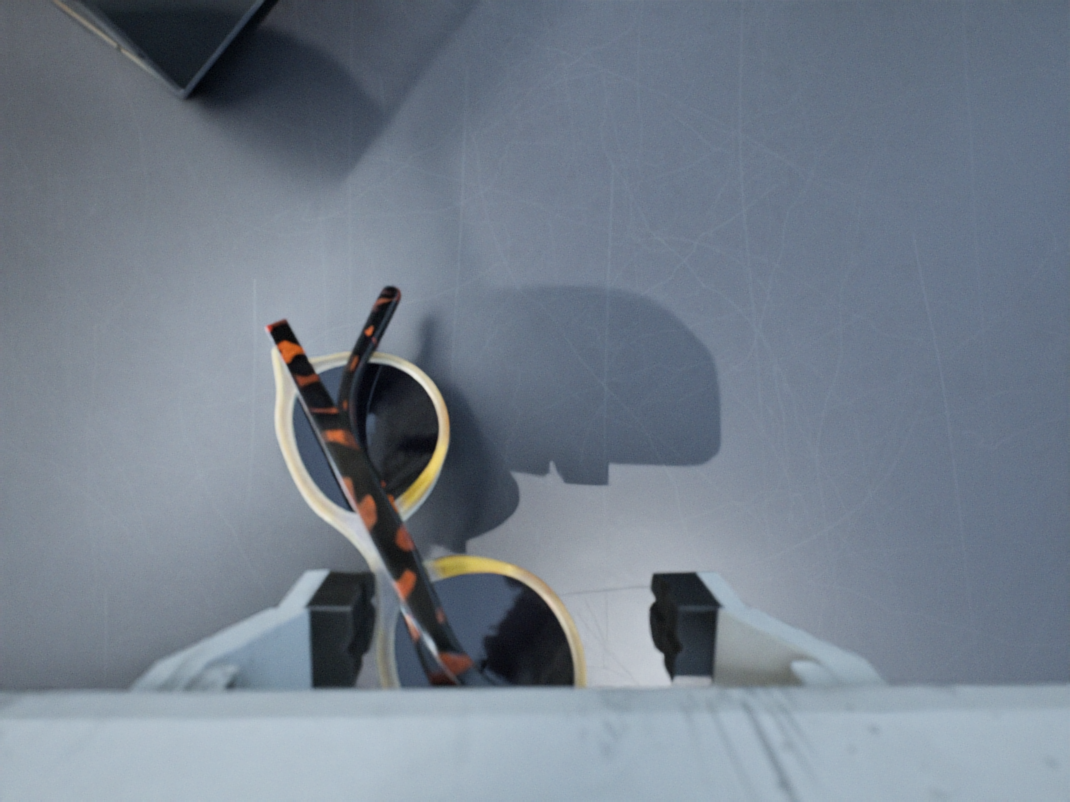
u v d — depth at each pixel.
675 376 0.167
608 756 0.053
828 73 0.173
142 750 0.052
